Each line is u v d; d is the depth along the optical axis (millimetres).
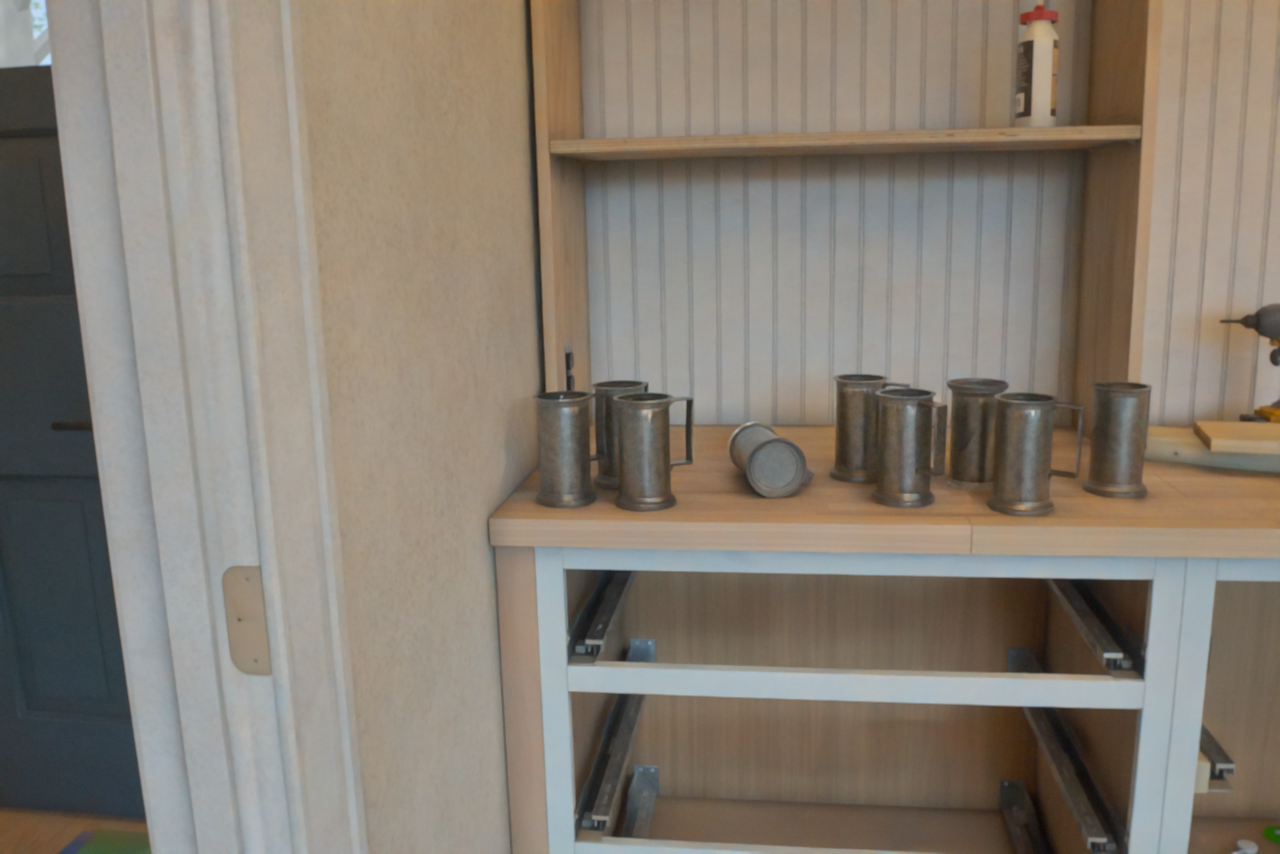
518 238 1571
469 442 1332
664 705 2104
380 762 1037
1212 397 1859
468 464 1328
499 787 1475
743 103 1865
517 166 1562
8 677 2310
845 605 2014
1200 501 1404
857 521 1355
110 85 721
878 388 1524
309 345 840
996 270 1864
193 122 729
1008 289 1870
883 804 2087
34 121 2043
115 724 2297
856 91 1834
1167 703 1365
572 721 1600
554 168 1669
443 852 1230
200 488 785
